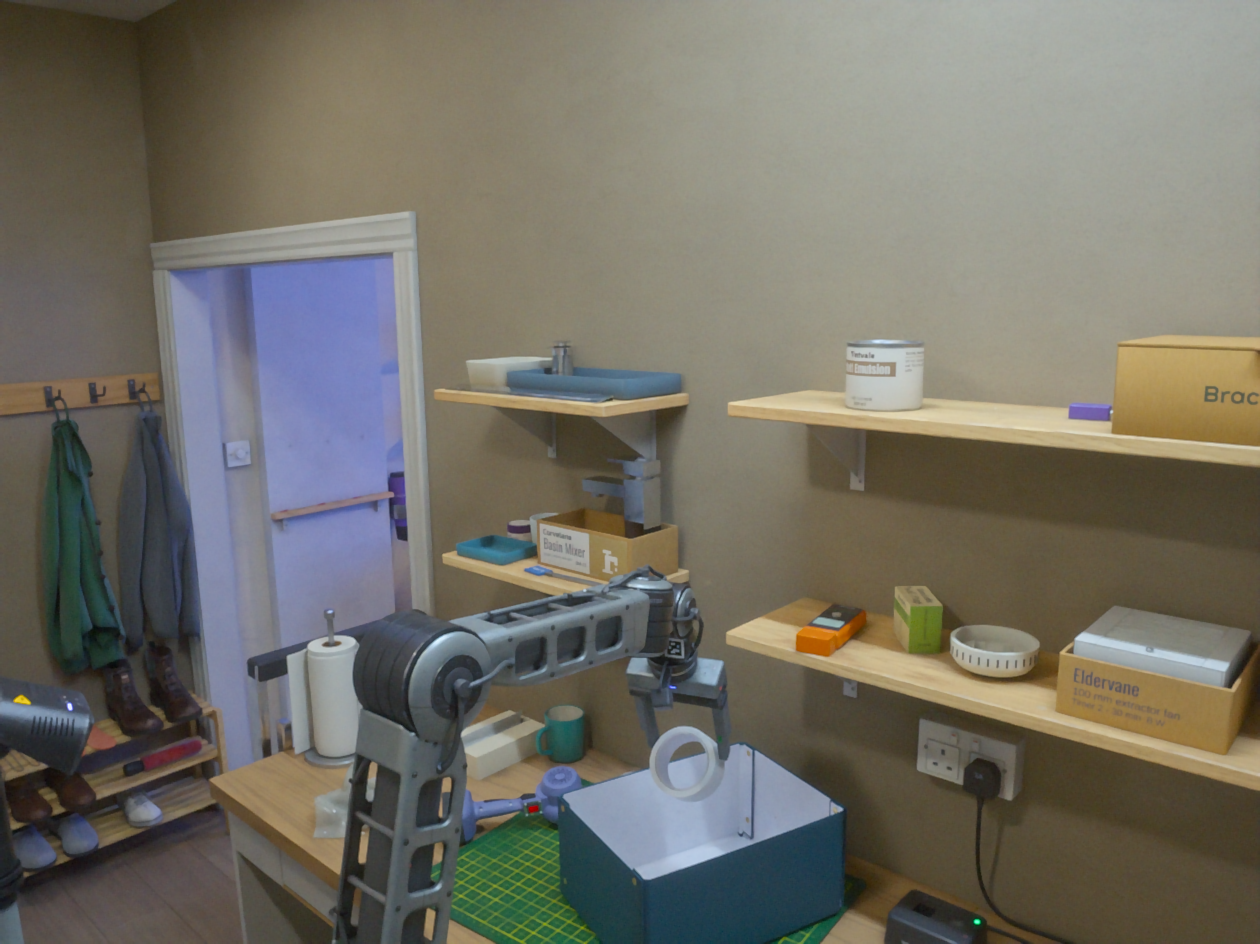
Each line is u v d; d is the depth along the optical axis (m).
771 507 1.606
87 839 2.860
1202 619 1.188
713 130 1.573
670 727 1.836
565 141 1.797
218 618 3.281
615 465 1.833
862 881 1.514
